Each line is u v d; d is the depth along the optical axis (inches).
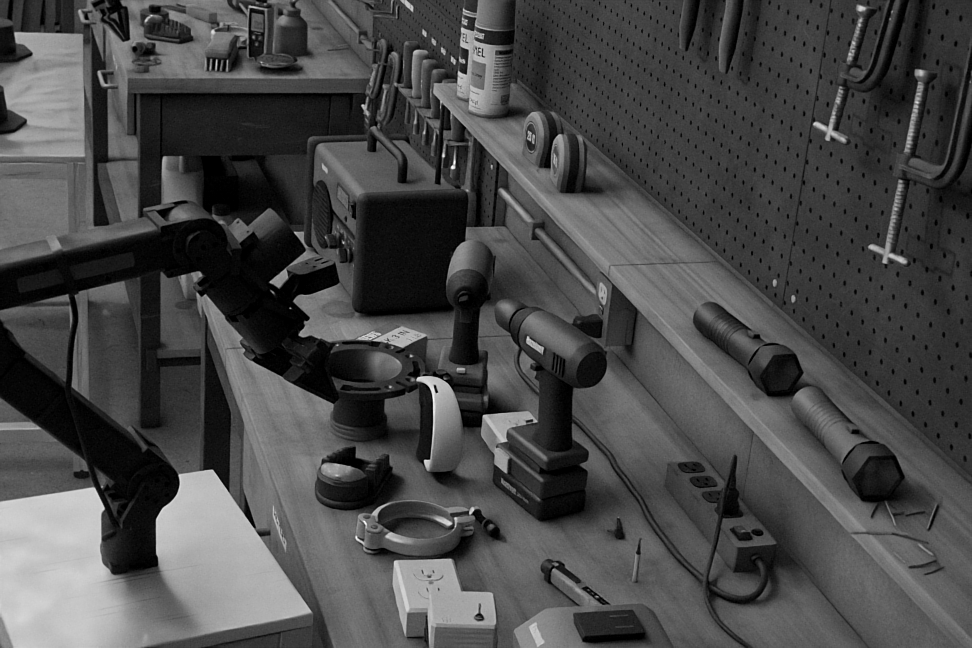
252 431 90.40
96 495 79.65
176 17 175.32
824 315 75.38
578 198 95.70
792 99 77.41
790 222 78.12
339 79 157.96
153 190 157.60
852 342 73.07
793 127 77.43
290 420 90.78
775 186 79.42
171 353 164.18
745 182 82.48
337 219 107.81
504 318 83.70
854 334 72.87
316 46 168.60
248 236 70.40
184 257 69.03
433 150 133.17
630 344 100.13
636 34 95.03
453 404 84.22
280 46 164.01
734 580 79.02
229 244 70.64
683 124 89.33
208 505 79.63
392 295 104.68
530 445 82.55
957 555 60.95
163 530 77.17
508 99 110.15
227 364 98.40
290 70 159.08
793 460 67.39
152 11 170.15
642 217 93.50
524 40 114.08
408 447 88.96
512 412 90.65
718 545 81.09
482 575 77.62
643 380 98.88
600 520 83.32
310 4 186.20
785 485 81.91
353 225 104.35
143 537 73.26
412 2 142.06
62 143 147.08
